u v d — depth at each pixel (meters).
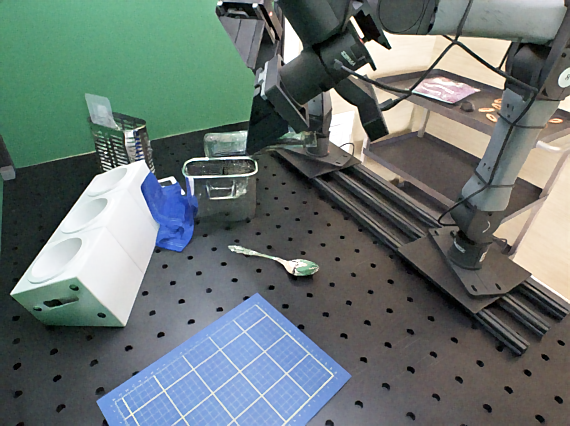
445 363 0.567
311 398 0.516
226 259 0.742
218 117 1.253
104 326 0.604
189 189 0.785
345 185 0.970
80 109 1.015
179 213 0.827
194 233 0.805
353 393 0.526
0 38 0.840
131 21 0.965
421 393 0.527
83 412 0.491
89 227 0.641
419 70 1.903
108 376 0.534
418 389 0.532
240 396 0.515
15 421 0.476
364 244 0.791
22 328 0.594
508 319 0.638
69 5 0.876
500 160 0.559
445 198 1.490
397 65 1.799
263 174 1.017
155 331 0.600
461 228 0.647
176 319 0.621
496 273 0.694
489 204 0.594
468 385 0.538
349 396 0.522
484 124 1.256
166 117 1.158
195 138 1.189
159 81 1.087
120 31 0.964
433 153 1.866
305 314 0.638
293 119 0.456
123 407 0.496
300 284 0.694
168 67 1.079
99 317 0.589
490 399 0.521
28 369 0.537
